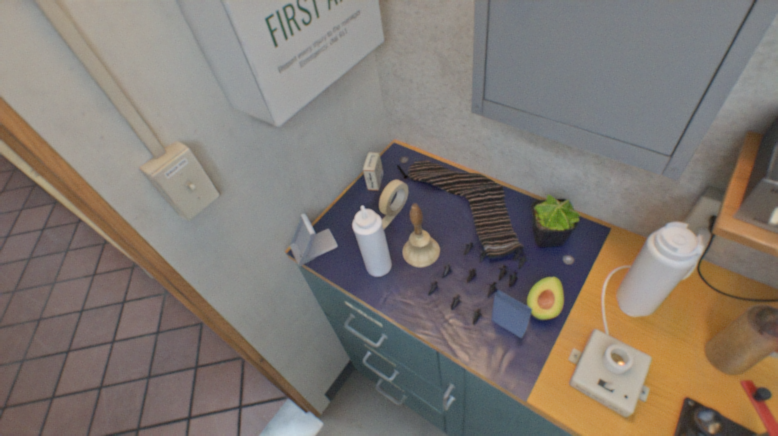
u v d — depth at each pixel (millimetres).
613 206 904
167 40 607
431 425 1544
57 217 2442
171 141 673
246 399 1675
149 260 727
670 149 636
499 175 1047
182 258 783
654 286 693
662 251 645
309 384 1426
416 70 965
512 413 858
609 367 707
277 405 1648
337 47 715
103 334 1928
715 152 698
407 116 1097
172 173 655
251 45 577
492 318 816
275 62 622
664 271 657
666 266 647
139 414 1685
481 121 957
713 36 506
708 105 562
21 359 1894
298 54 651
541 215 862
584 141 715
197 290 844
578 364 728
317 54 683
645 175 806
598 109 659
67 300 2068
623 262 875
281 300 1097
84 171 586
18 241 2355
